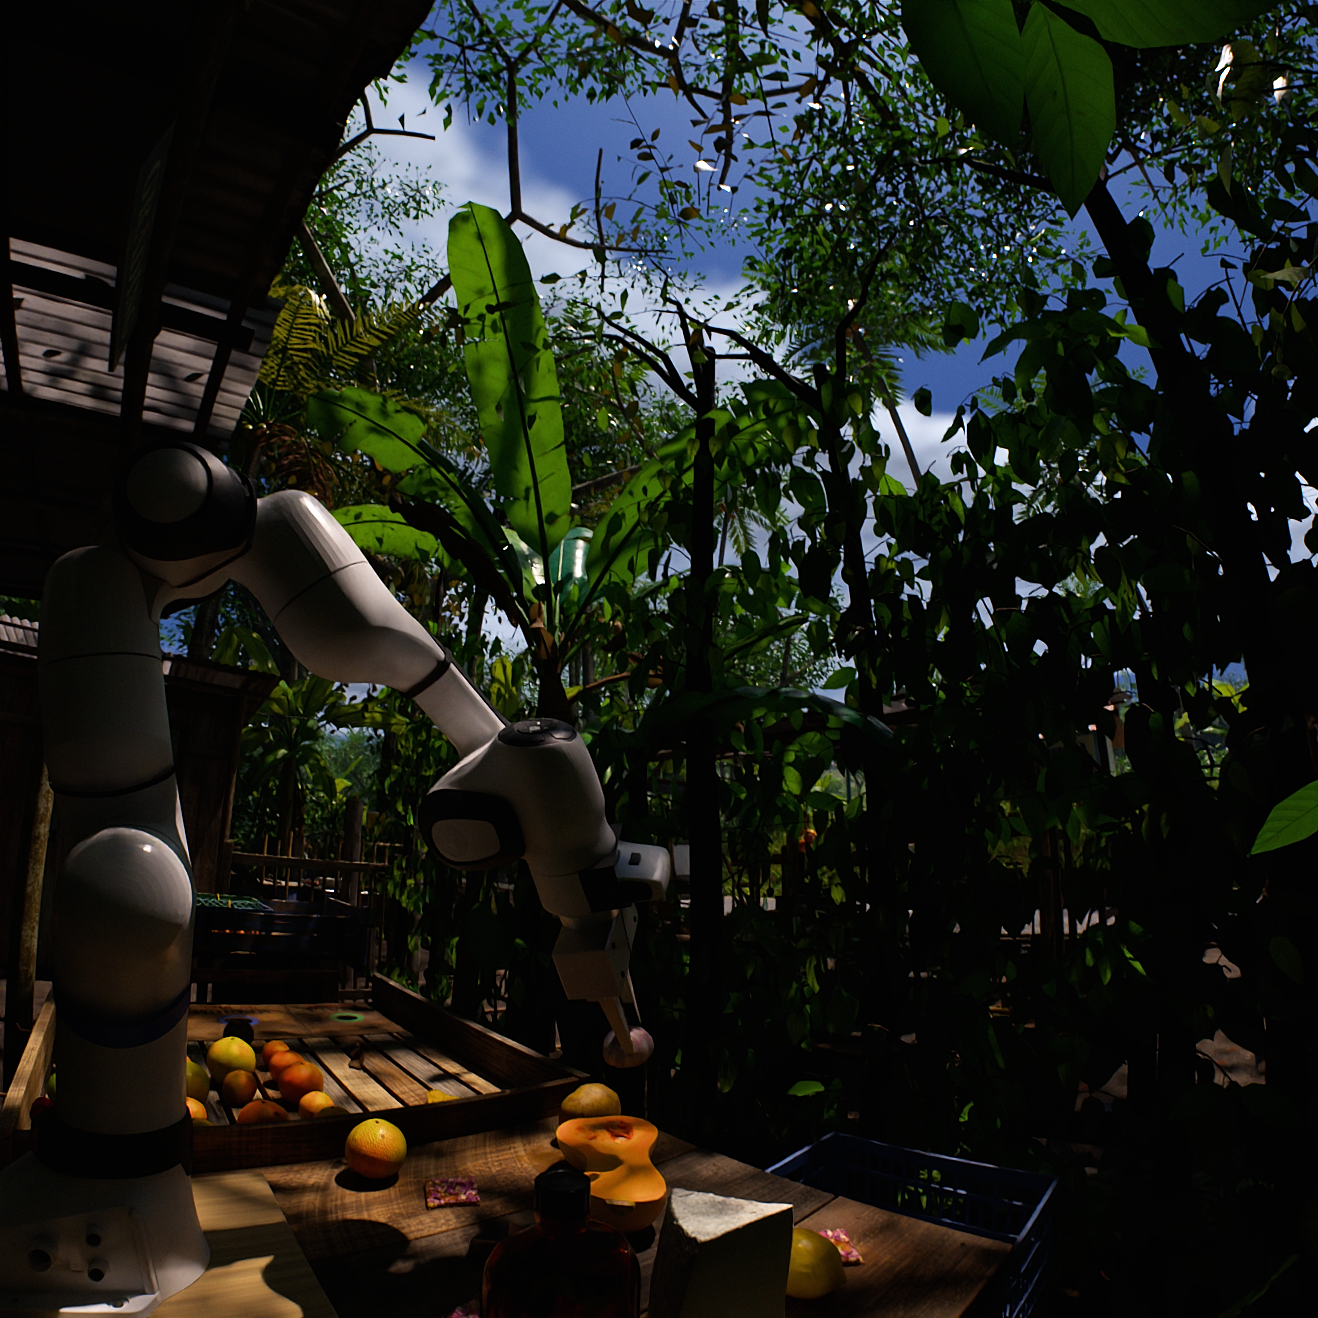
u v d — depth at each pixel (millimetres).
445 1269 457
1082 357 1490
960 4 213
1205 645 1125
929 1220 935
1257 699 1021
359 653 570
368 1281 422
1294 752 1019
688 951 2356
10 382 1518
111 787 460
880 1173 1033
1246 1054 2323
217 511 477
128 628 469
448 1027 1234
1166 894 1105
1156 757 1172
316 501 585
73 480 2164
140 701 466
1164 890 1107
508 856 570
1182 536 1629
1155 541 1729
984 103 233
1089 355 1489
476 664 4217
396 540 3898
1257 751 783
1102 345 1363
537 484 3290
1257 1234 772
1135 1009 1196
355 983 4009
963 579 1646
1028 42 227
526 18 3453
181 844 508
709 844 2265
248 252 1331
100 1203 330
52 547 2678
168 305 1375
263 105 909
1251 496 1100
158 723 483
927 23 226
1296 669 1000
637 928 2288
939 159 1924
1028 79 244
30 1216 298
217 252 1299
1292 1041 870
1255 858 1027
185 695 4716
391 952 4187
